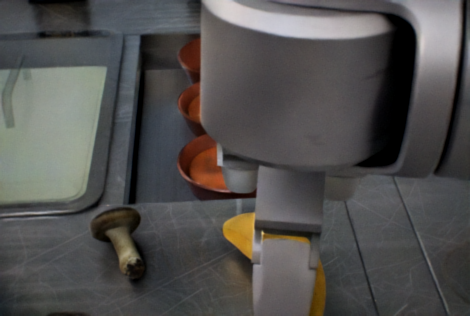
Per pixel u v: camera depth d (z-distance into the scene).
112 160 0.628
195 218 0.563
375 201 0.579
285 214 0.281
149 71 0.851
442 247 0.535
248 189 0.435
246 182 0.427
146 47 0.837
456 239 0.542
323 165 0.193
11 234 0.550
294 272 0.286
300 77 0.181
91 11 0.880
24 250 0.535
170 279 0.510
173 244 0.539
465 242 0.539
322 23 0.176
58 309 0.488
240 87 0.188
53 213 0.566
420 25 0.176
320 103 0.184
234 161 0.417
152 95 0.806
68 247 0.537
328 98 0.184
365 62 0.182
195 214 0.567
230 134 0.197
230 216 0.565
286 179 0.285
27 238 0.546
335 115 0.187
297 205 0.282
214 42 0.190
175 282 0.507
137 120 0.890
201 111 0.210
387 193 0.587
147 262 0.524
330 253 0.530
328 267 0.518
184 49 0.801
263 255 0.287
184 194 0.661
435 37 0.176
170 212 0.570
